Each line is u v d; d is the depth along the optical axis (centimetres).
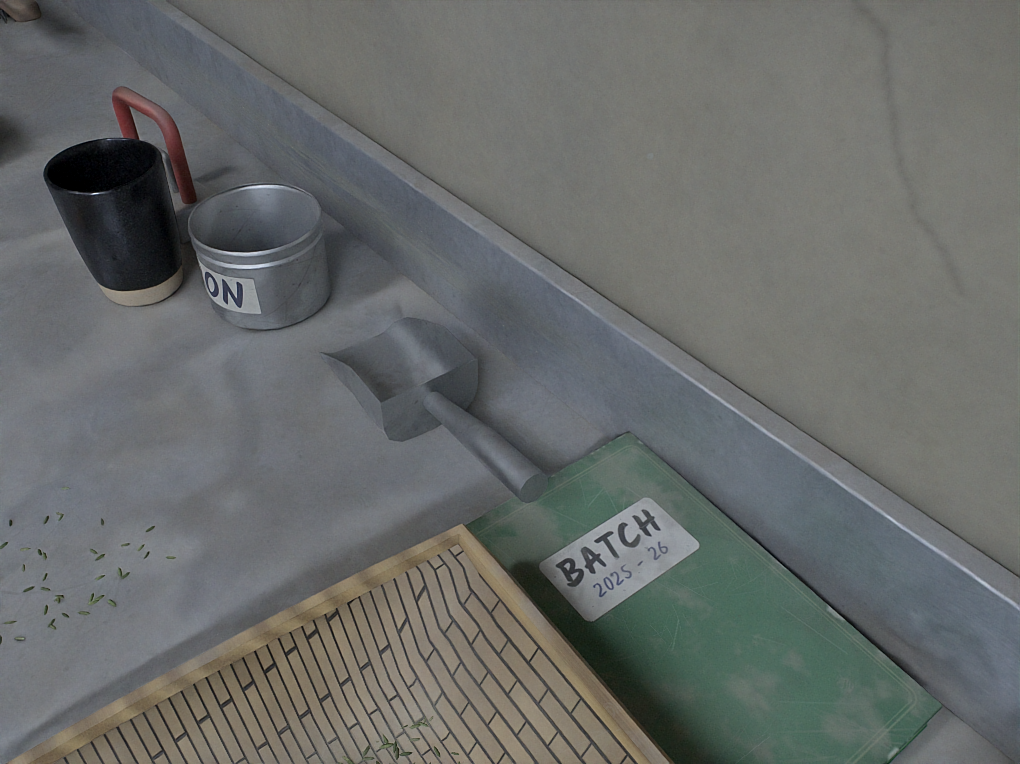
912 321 36.3
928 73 31.2
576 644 42.0
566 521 47.4
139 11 86.2
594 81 44.4
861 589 43.1
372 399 51.8
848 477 41.2
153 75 91.9
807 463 42.1
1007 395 34.5
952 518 39.4
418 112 58.8
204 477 51.9
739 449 45.5
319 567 47.4
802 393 43.0
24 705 41.4
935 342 35.9
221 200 62.5
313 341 61.2
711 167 41.0
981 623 38.2
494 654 38.4
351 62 62.7
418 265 64.3
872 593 42.6
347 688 40.1
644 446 51.6
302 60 68.5
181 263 64.2
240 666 37.4
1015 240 31.5
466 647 39.4
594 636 42.3
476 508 50.6
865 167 34.8
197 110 86.3
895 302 36.6
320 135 67.2
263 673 38.0
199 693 36.9
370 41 59.4
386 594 39.4
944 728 41.6
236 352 60.1
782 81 36.0
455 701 39.9
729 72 37.8
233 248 65.5
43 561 47.3
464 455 53.6
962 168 31.8
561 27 44.5
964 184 32.0
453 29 51.6
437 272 62.5
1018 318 32.7
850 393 40.7
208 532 48.9
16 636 44.0
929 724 41.7
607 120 45.0
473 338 61.8
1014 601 36.4
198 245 58.1
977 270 33.1
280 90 69.9
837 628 42.9
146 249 59.7
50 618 44.8
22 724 40.7
